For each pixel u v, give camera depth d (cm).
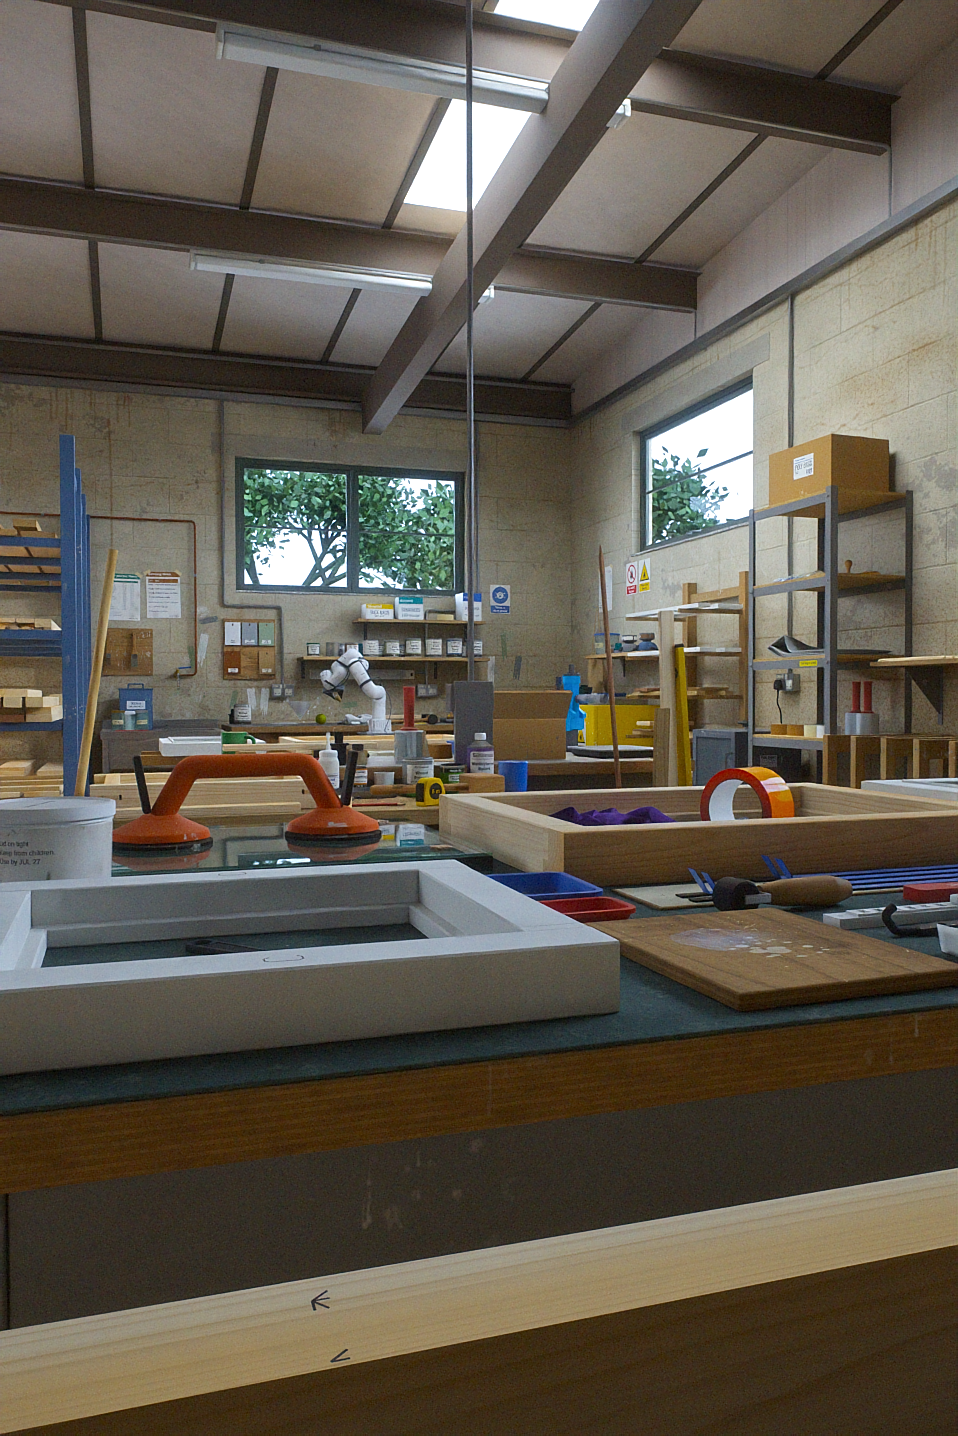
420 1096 56.6
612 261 587.8
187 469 701.9
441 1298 30.6
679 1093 61.3
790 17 405.6
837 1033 64.6
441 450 754.6
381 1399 27.8
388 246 555.3
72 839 91.5
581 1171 65.9
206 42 410.8
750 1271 32.0
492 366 744.8
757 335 553.3
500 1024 63.4
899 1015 66.1
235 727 646.2
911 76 442.3
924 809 138.2
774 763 504.4
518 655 775.9
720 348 587.7
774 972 70.4
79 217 508.9
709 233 567.6
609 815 137.7
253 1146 53.9
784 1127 70.3
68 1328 29.2
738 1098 69.2
